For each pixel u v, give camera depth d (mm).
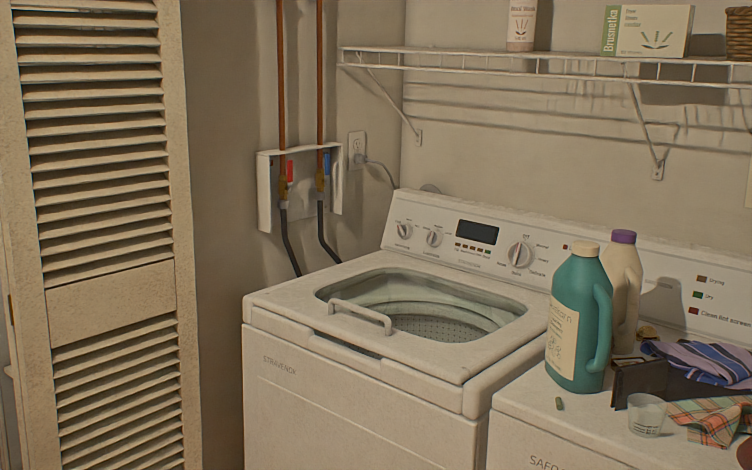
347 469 1604
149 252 1518
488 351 1457
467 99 2103
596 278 1269
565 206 1966
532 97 1967
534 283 1821
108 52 1368
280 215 1944
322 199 2005
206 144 1721
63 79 1300
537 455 1265
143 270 1499
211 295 1823
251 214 1871
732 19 1425
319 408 1627
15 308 1331
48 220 1330
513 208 1943
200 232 1758
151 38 1421
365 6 2047
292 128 1922
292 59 1876
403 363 1437
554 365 1346
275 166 1895
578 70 1868
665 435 1190
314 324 1591
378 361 1505
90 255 1414
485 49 2023
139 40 1398
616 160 1849
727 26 1448
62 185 1338
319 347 1594
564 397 1300
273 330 1689
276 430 1751
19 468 2380
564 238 1790
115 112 1385
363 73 2095
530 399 1289
